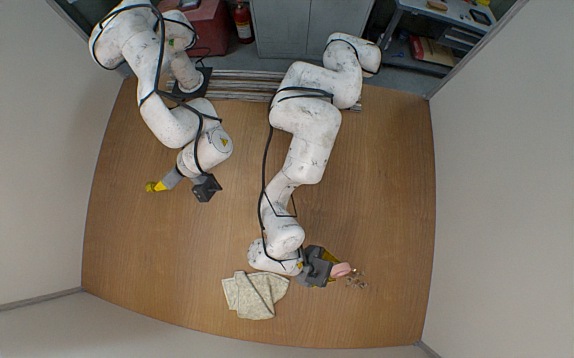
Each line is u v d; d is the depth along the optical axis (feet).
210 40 5.726
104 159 2.987
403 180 2.896
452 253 2.294
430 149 2.986
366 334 2.488
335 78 1.487
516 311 1.187
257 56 6.534
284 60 6.491
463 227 2.179
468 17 3.622
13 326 1.075
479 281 1.744
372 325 2.513
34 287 1.713
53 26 1.623
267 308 2.446
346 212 2.819
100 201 2.852
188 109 1.304
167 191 2.882
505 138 1.632
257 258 1.561
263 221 1.686
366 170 2.926
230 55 6.561
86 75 2.437
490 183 1.825
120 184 2.904
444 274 2.358
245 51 6.585
